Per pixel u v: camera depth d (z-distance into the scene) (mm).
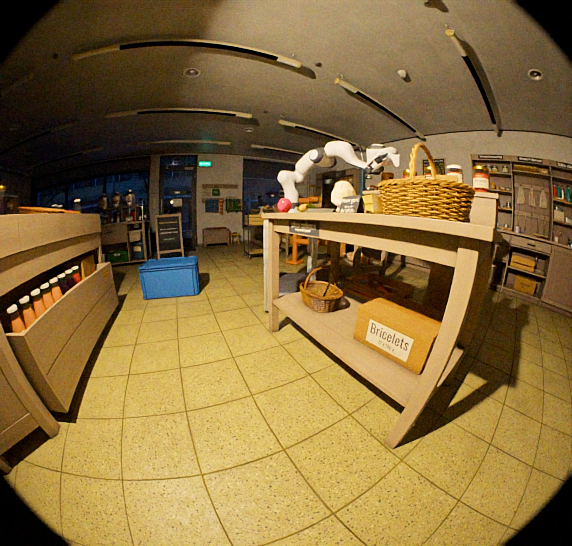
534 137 909
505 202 1737
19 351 220
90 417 422
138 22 426
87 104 1171
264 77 1732
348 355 716
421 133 2680
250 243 5565
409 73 1257
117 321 1225
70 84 642
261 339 1224
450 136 2290
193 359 978
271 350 1116
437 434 464
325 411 692
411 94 1649
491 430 350
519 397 406
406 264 3155
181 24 656
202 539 148
